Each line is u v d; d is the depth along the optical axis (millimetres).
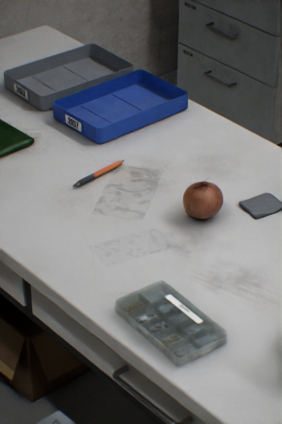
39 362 2569
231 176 2185
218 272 1912
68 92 2431
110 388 2660
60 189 2143
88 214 2068
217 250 1969
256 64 3805
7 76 2483
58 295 1863
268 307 1828
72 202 2103
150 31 4284
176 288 1873
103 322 1795
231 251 1966
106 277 1900
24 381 2603
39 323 2043
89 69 2584
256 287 1875
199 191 2007
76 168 2211
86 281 1890
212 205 2007
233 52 3877
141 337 1763
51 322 1996
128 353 1746
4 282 2092
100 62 2617
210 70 4007
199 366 1703
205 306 1831
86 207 2088
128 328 1782
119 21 4155
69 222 2045
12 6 3798
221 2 3833
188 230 2023
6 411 2590
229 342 1752
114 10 4114
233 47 3868
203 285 1880
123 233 2014
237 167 2215
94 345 1898
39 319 2037
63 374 2649
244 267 1925
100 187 2149
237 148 2280
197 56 4042
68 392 2647
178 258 1948
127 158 2245
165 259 1945
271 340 1756
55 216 2062
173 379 1678
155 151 2269
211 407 1625
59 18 3958
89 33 4083
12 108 2431
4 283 2094
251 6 3721
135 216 2062
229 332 1773
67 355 2557
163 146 2287
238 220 2051
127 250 1969
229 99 3986
